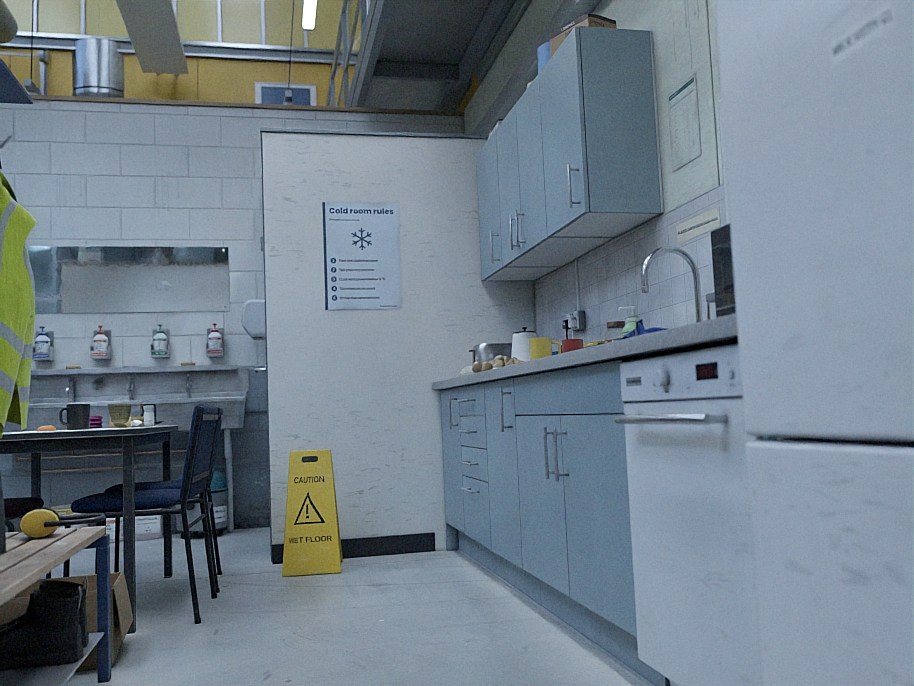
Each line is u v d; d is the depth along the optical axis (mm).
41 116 5605
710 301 2324
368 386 4430
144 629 3002
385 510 4392
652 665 1984
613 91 3121
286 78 11709
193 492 3193
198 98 11442
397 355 4479
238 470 5684
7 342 2235
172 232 5726
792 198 1301
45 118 5609
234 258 5803
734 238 1466
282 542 4262
